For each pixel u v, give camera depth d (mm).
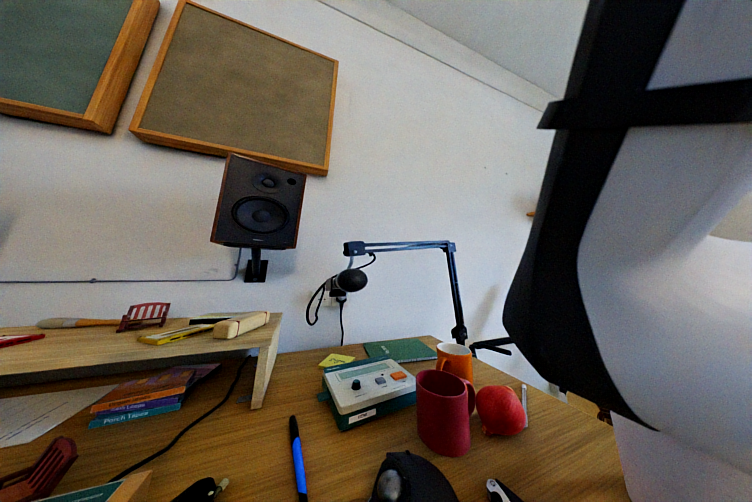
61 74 500
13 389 389
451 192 1016
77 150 528
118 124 572
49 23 511
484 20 1072
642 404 58
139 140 582
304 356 559
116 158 555
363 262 760
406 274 818
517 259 1097
